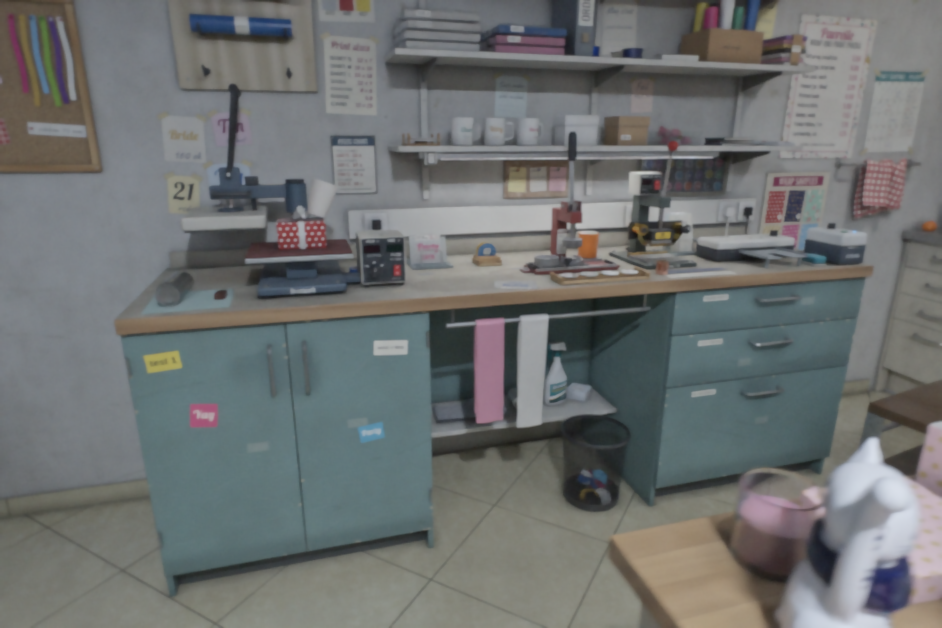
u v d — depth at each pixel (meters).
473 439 2.629
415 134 2.183
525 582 1.842
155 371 1.559
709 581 0.608
